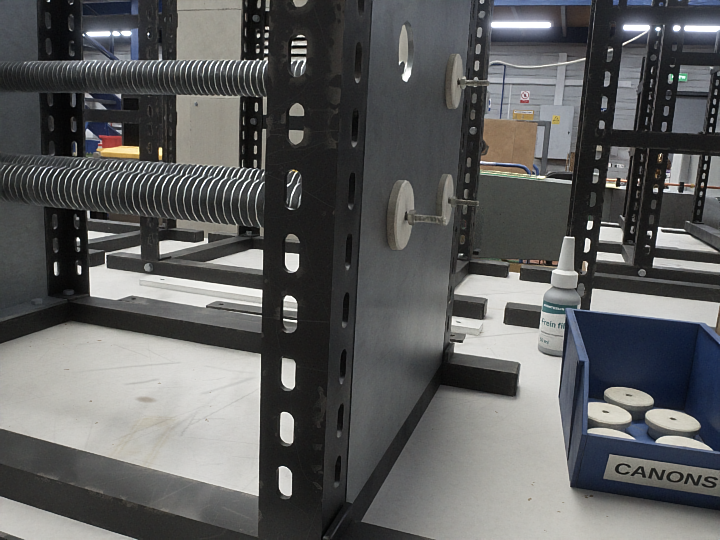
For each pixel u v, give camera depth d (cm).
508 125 411.3
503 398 49.8
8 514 31.1
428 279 42.1
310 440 25.7
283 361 55.6
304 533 26.6
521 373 55.7
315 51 22.7
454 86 40.6
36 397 45.1
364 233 27.4
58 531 30.0
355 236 26.2
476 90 96.9
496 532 32.0
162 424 42.1
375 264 29.6
